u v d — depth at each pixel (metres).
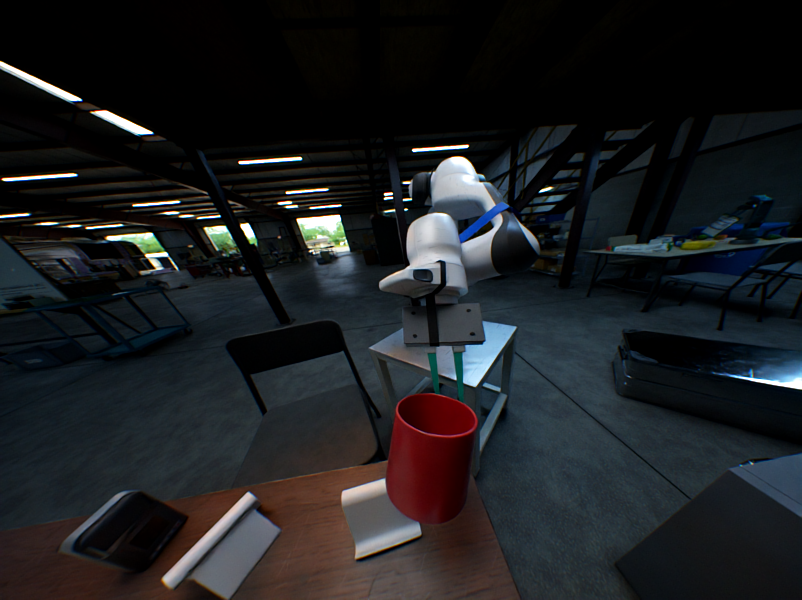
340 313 2.963
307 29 1.209
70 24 1.065
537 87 1.941
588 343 1.665
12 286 2.042
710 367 0.922
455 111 2.042
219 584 0.236
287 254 13.738
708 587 0.390
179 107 1.727
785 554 0.292
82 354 2.385
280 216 16.654
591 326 1.919
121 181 8.954
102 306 5.304
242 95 1.666
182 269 18.850
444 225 0.313
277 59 1.372
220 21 1.121
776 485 0.305
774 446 0.847
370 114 1.964
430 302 0.286
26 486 0.994
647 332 1.237
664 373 0.994
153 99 1.602
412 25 1.243
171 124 1.799
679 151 4.384
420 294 0.302
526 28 1.342
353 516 0.264
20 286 2.050
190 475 0.967
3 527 0.840
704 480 0.765
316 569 0.254
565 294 2.804
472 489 0.317
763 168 3.414
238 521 0.264
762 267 1.882
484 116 2.088
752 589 0.333
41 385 1.873
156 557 0.279
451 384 0.613
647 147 2.706
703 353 1.014
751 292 2.169
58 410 1.513
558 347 1.653
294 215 17.567
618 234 5.685
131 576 0.264
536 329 1.966
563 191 3.635
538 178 3.281
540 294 2.903
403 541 0.263
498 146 9.727
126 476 0.993
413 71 1.600
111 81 1.410
